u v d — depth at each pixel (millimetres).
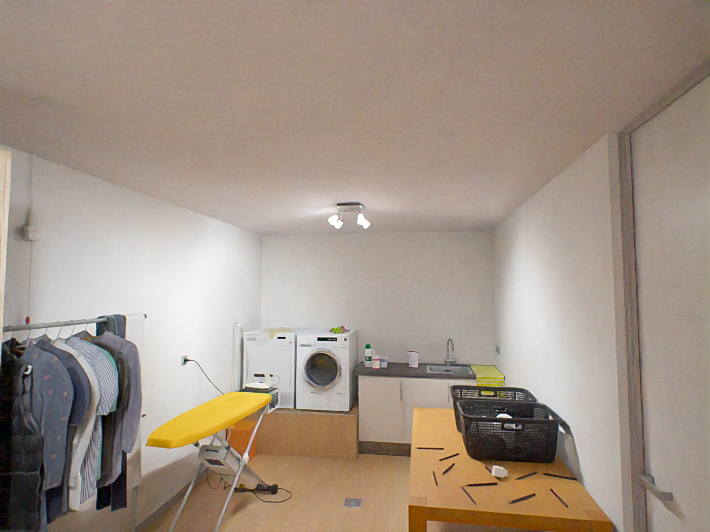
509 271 4023
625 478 1801
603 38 1192
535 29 1151
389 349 5081
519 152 2175
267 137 1964
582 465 2240
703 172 1382
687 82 1419
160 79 1425
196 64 1330
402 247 5135
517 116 1726
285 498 3538
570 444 2418
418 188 2943
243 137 1964
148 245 3159
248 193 3098
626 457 1806
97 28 1147
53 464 1757
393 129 1866
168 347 3398
